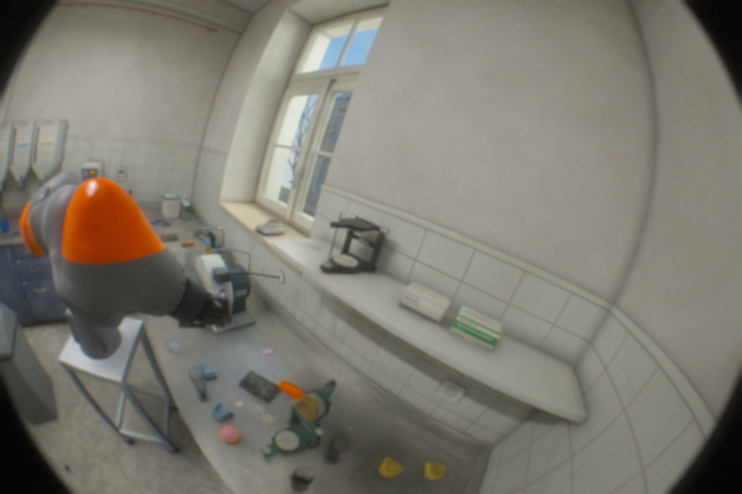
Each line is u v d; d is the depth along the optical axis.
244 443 0.410
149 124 1.294
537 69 0.410
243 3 1.230
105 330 0.405
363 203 0.750
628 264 0.324
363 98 0.740
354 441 0.545
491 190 0.539
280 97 1.508
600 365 0.280
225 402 0.518
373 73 0.709
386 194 0.714
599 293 0.376
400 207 0.690
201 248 1.403
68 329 0.584
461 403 0.583
